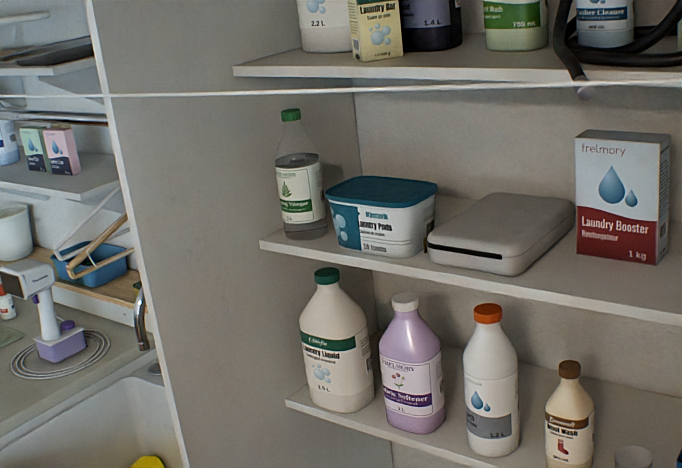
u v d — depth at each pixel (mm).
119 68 1214
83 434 1961
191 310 1398
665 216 1215
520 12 1184
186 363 1404
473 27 1476
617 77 1006
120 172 1256
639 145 1165
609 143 1192
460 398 1560
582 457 1279
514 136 1504
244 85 1430
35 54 1762
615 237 1237
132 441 2082
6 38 2400
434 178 1645
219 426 1490
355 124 1701
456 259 1270
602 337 1537
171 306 1361
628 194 1201
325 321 1496
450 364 1685
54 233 2612
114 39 1200
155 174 1298
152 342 2137
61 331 2096
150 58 1258
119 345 2112
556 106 1433
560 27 1124
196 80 1340
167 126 1304
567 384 1260
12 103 2391
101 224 2425
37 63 1868
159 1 1256
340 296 1509
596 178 1223
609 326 1520
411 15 1285
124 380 2048
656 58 988
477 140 1555
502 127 1513
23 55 1738
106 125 1437
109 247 2399
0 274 1974
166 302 1351
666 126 1326
